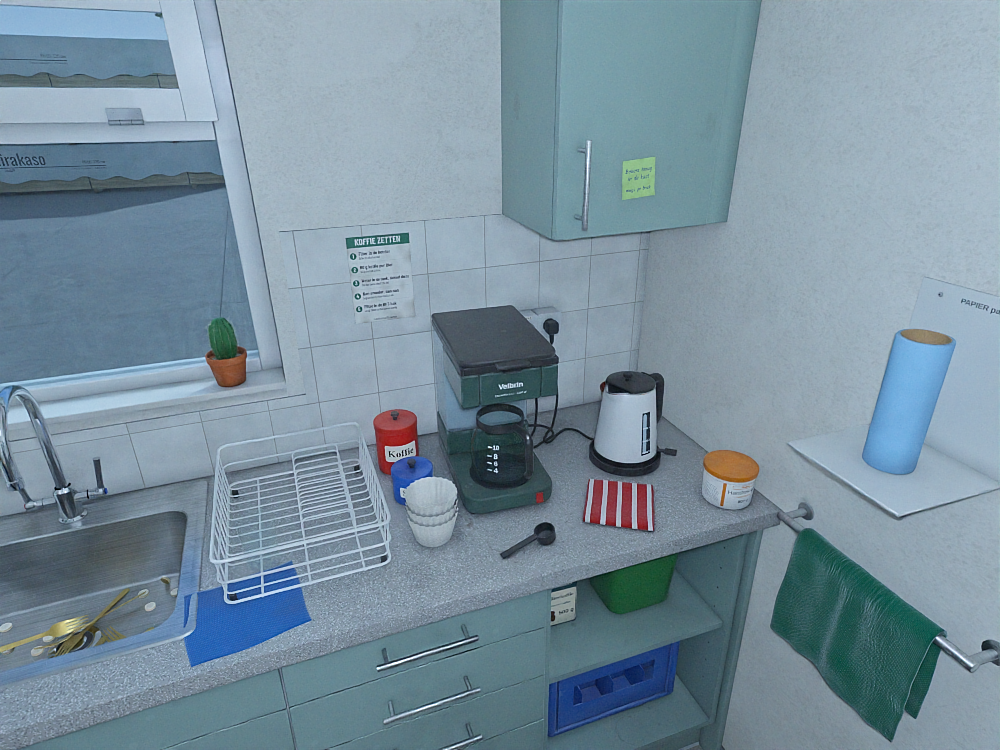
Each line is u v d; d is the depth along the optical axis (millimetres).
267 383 1517
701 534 1359
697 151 1329
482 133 1476
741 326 1453
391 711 1267
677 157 1319
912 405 945
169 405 1453
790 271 1293
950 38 952
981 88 923
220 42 1296
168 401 1449
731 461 1439
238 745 1196
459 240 1551
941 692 1138
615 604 1645
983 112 924
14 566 1380
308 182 1389
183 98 1292
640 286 1791
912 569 1146
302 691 1199
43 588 1416
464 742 1358
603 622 1638
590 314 1770
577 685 1685
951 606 1090
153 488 1530
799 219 1252
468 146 1477
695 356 1632
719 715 1766
